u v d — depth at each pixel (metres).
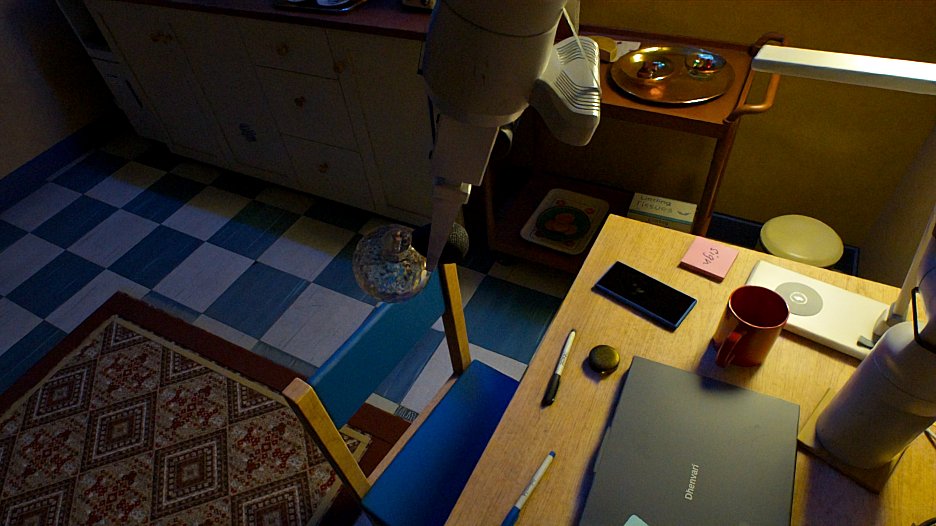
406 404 1.679
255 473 1.570
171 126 2.497
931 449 0.701
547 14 0.279
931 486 0.671
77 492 1.581
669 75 1.373
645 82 1.385
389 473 1.067
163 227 2.394
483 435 1.102
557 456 0.747
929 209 1.277
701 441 0.715
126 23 2.100
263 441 1.637
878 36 1.358
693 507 0.661
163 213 2.463
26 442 1.714
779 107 1.595
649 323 0.880
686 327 0.868
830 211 1.743
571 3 1.534
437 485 1.042
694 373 0.784
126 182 2.668
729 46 1.481
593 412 0.786
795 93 1.547
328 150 2.043
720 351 0.761
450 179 0.382
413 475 1.059
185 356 1.885
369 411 1.670
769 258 0.947
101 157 2.857
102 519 1.519
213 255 2.233
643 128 1.858
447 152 0.360
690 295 0.910
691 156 1.845
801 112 1.575
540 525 0.688
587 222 1.932
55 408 1.792
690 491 0.674
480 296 1.942
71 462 1.650
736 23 1.493
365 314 1.938
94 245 2.359
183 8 1.845
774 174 1.747
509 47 0.288
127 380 1.841
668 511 0.661
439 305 1.020
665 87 1.386
